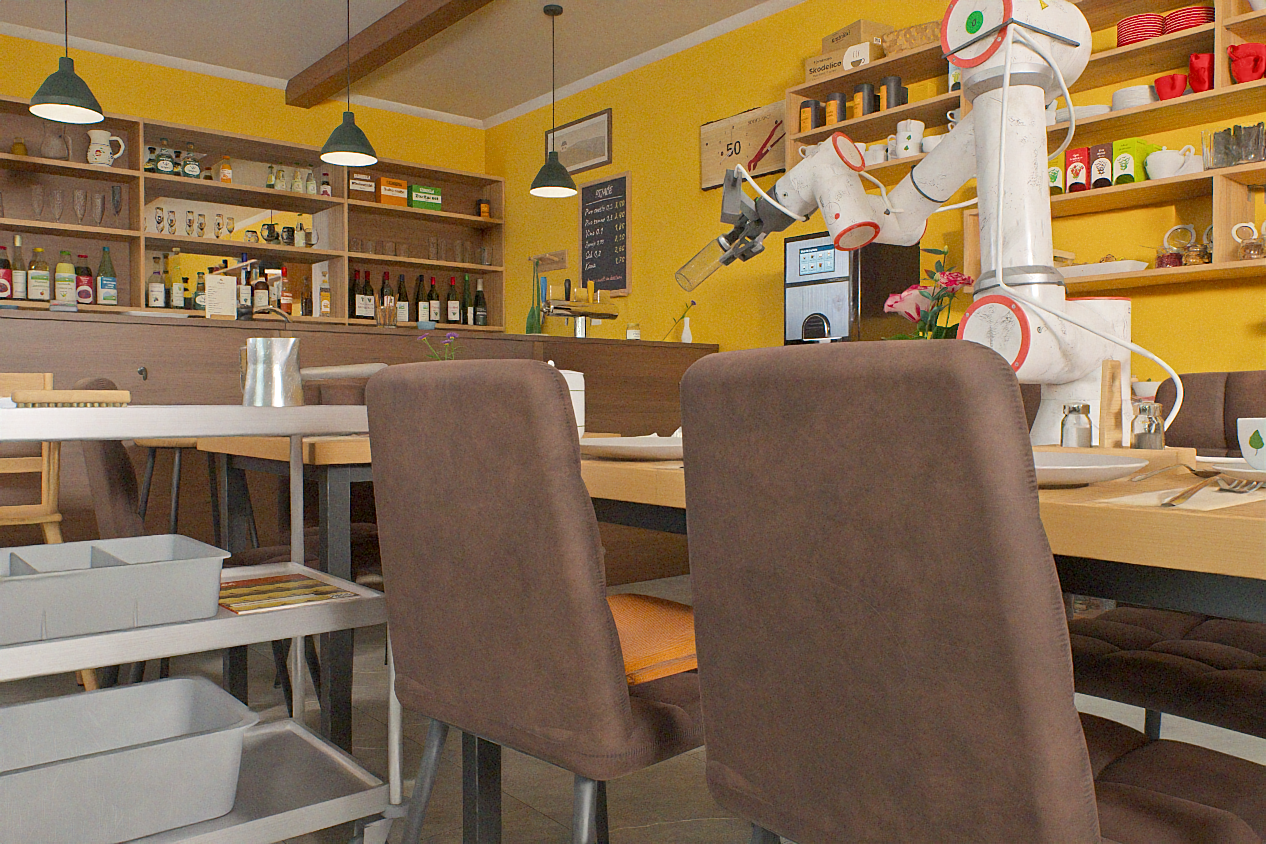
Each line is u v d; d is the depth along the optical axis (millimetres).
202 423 1455
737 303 4721
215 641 1472
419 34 4536
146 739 1764
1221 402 1684
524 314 6129
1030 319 1255
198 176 5164
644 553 4536
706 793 2090
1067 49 1334
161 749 1486
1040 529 717
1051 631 715
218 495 3320
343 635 2090
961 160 1551
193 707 1790
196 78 5306
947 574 749
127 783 1460
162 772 1491
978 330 1314
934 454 739
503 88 5740
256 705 2693
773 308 4545
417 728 2506
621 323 5398
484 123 6398
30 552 1640
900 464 765
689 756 2308
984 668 739
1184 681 1313
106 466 1922
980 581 728
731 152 4694
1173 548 760
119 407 1384
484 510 1159
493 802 1683
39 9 4548
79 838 1427
